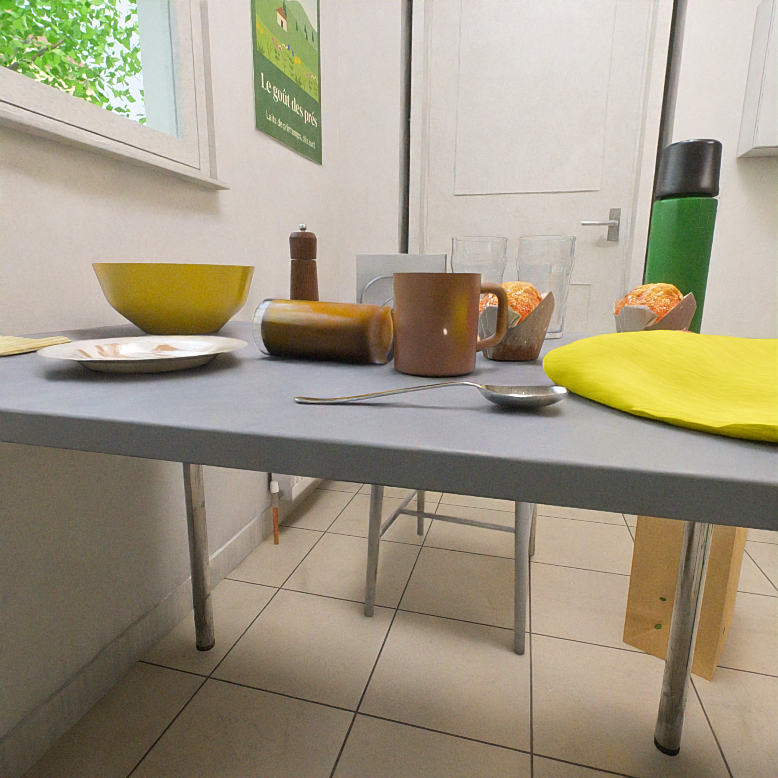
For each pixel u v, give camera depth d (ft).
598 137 6.351
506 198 6.767
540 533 5.579
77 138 2.781
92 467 3.183
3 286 2.570
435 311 1.437
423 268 2.671
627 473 0.784
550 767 2.887
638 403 1.053
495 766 2.890
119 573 3.461
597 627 4.065
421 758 2.934
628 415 1.086
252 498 5.167
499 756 2.951
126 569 3.522
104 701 3.307
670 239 2.186
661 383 1.133
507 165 6.685
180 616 4.083
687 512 0.772
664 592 3.651
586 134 6.379
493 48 6.460
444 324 1.445
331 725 3.146
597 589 4.569
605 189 6.443
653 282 2.269
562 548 5.269
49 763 2.881
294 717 3.201
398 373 1.554
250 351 2.000
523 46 6.369
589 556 5.120
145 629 3.694
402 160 6.864
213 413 1.069
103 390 1.278
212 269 2.397
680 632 2.819
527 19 6.300
